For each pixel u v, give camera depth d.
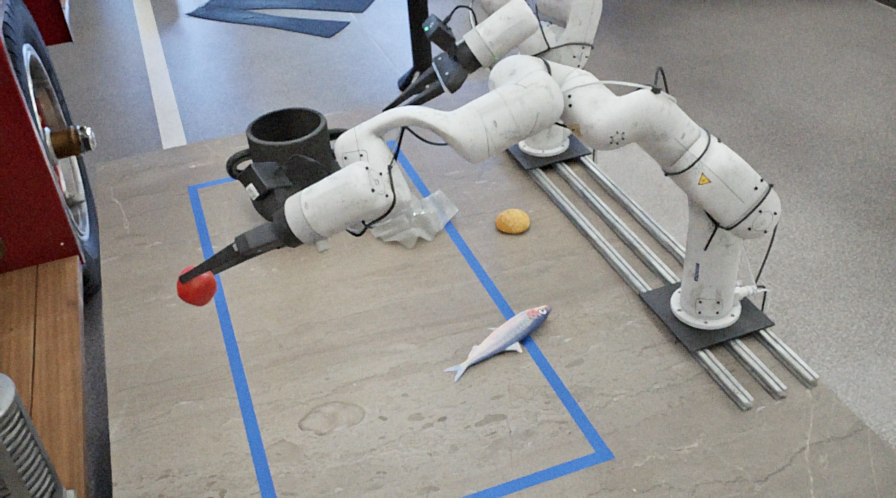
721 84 4.086
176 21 5.274
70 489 1.682
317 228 1.197
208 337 1.695
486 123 1.231
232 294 1.803
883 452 1.359
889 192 3.251
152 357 1.657
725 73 4.180
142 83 4.540
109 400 1.569
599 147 1.290
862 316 2.698
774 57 4.292
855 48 4.316
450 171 2.157
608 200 2.002
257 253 1.311
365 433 1.463
